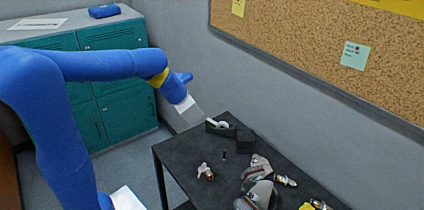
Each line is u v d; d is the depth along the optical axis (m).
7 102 0.351
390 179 0.812
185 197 1.841
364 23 0.701
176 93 0.747
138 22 1.750
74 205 0.528
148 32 2.009
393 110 0.719
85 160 0.500
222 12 1.177
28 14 1.707
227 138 1.190
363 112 0.808
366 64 0.735
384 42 0.677
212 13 1.241
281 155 1.112
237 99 1.349
